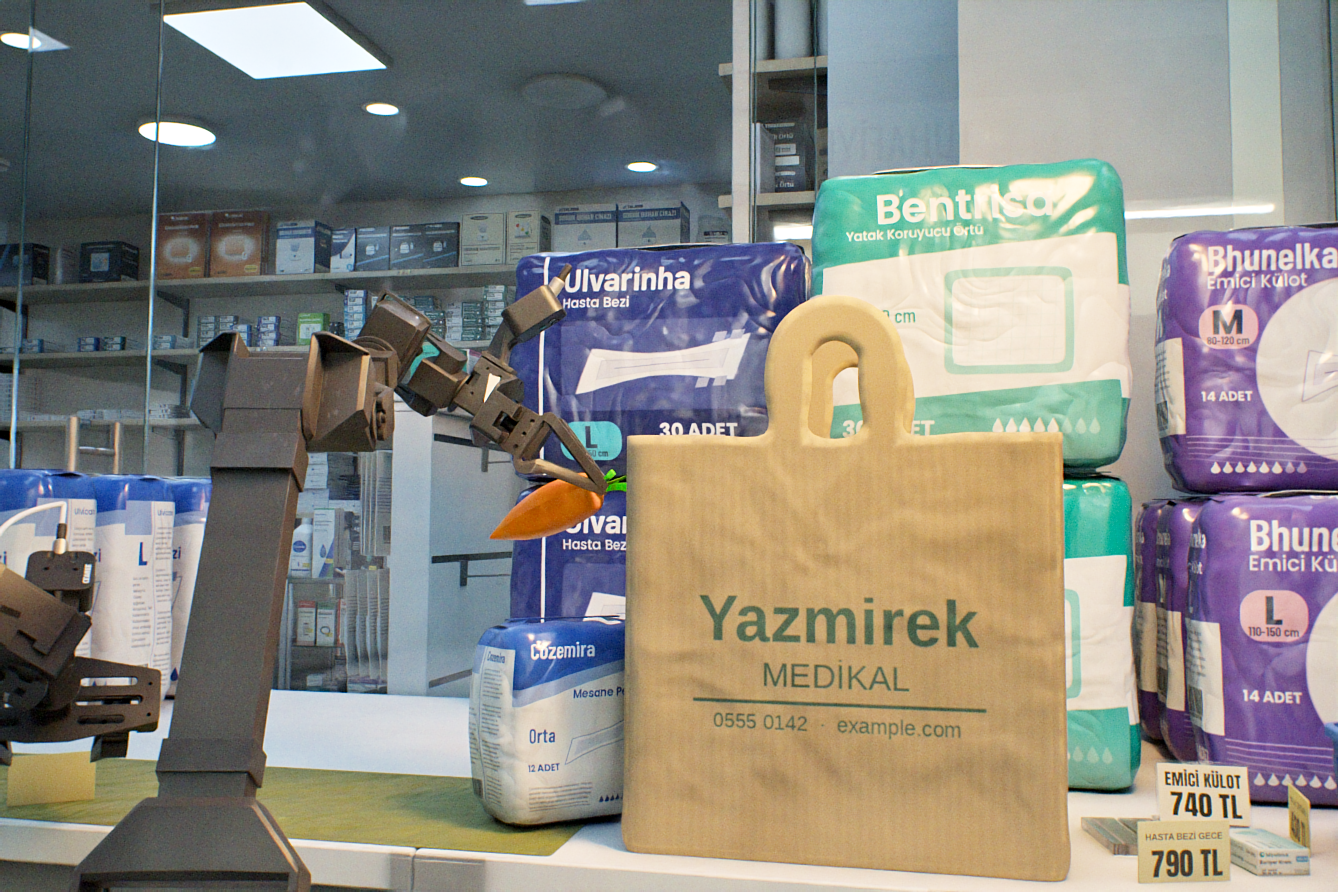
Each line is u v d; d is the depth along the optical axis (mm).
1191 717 1137
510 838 934
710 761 890
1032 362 1125
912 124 2517
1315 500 1076
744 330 1428
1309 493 1109
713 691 893
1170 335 1249
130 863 566
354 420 711
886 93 2534
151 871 564
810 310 897
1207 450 1214
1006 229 1139
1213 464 1213
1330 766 1043
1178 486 1263
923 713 859
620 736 981
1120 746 1098
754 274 1433
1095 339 1118
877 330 885
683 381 1439
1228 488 1218
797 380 896
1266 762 1053
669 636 903
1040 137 1655
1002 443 860
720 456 905
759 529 894
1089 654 1104
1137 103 1629
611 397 1460
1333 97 1537
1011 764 843
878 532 875
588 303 1475
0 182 5643
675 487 910
